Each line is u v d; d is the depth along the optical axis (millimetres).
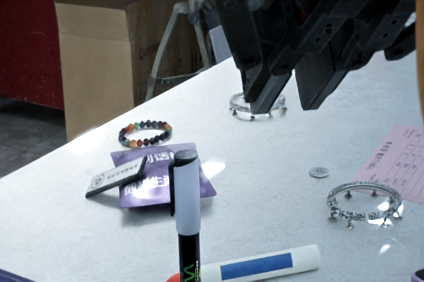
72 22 3646
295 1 338
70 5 3619
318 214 844
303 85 417
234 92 1185
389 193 852
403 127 1040
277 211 853
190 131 1059
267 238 804
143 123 1070
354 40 369
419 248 777
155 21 3669
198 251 573
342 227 818
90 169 967
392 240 792
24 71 4062
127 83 3580
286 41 355
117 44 3558
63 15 3657
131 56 3538
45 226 846
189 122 1087
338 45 384
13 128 4133
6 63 4118
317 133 1035
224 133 1048
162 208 870
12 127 4146
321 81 398
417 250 774
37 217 865
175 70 3847
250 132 1048
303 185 905
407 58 1289
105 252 794
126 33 3517
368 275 738
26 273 766
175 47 3829
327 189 894
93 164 980
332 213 825
